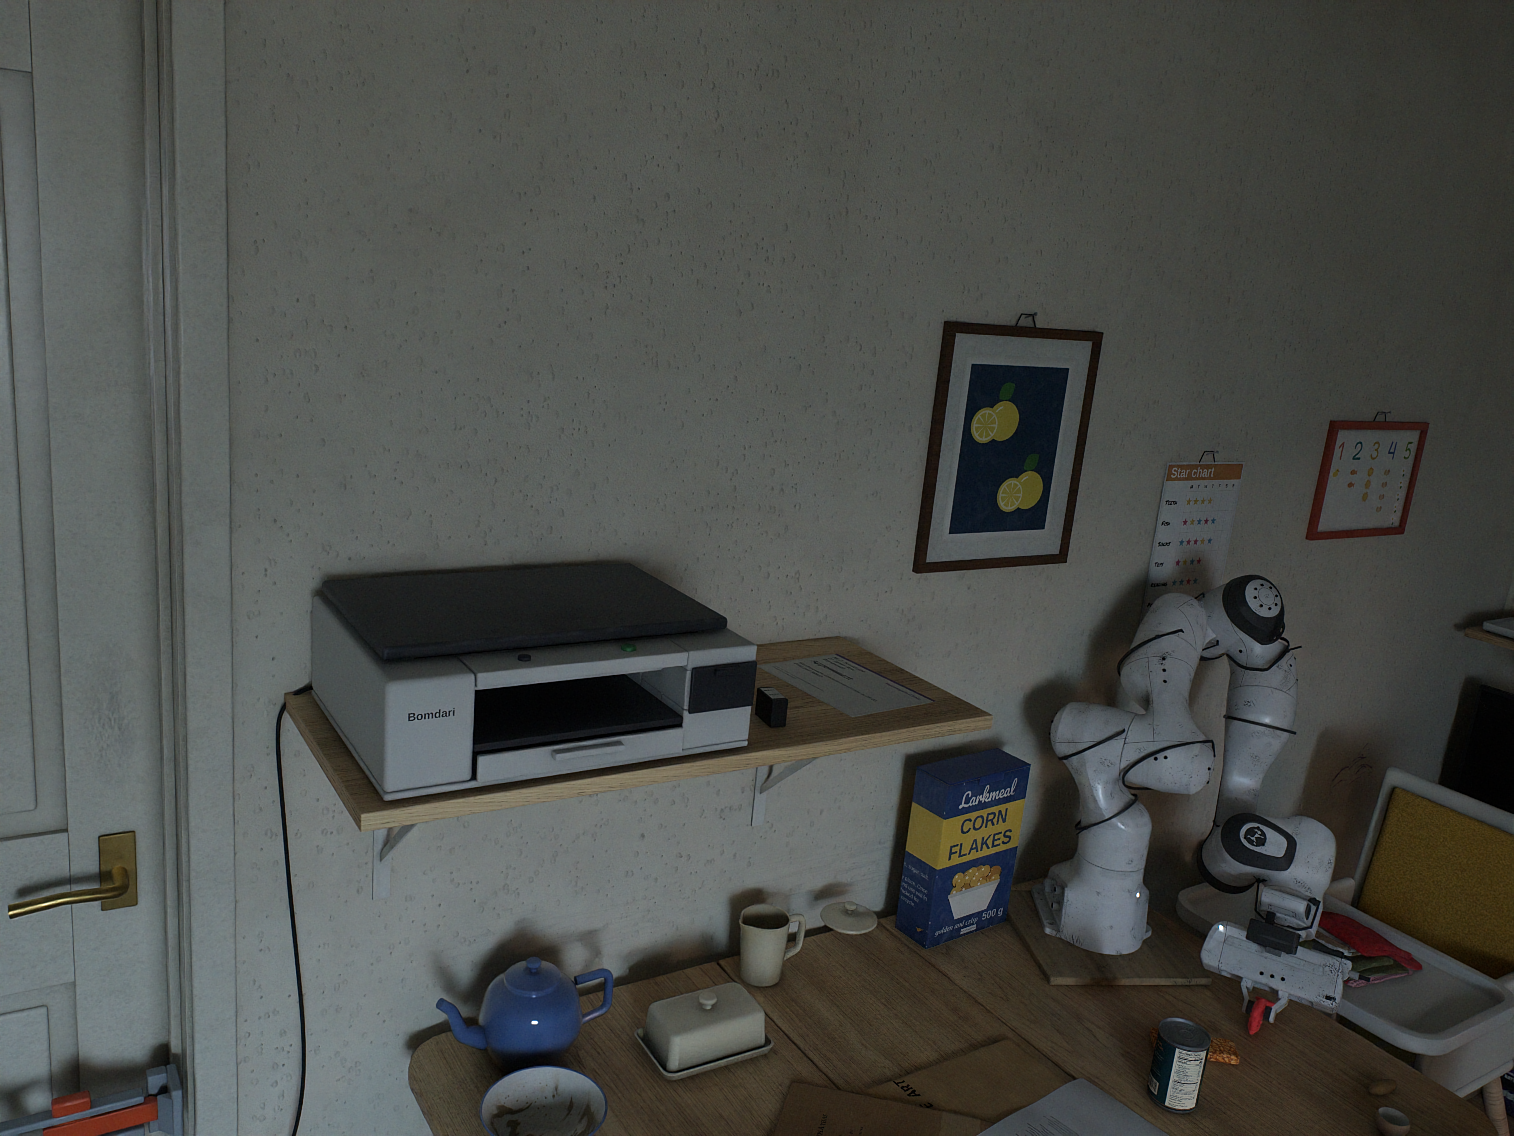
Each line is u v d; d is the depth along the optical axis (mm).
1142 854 1975
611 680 1455
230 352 1338
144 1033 1563
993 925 2068
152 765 1485
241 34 1267
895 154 1727
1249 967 1865
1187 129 2015
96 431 1363
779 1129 1525
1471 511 2791
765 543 1779
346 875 1565
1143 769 1915
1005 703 2134
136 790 1483
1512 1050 2124
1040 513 2050
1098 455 2099
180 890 1484
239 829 1477
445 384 1472
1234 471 2296
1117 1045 1772
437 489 1500
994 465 1967
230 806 1449
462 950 1684
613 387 1589
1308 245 2251
